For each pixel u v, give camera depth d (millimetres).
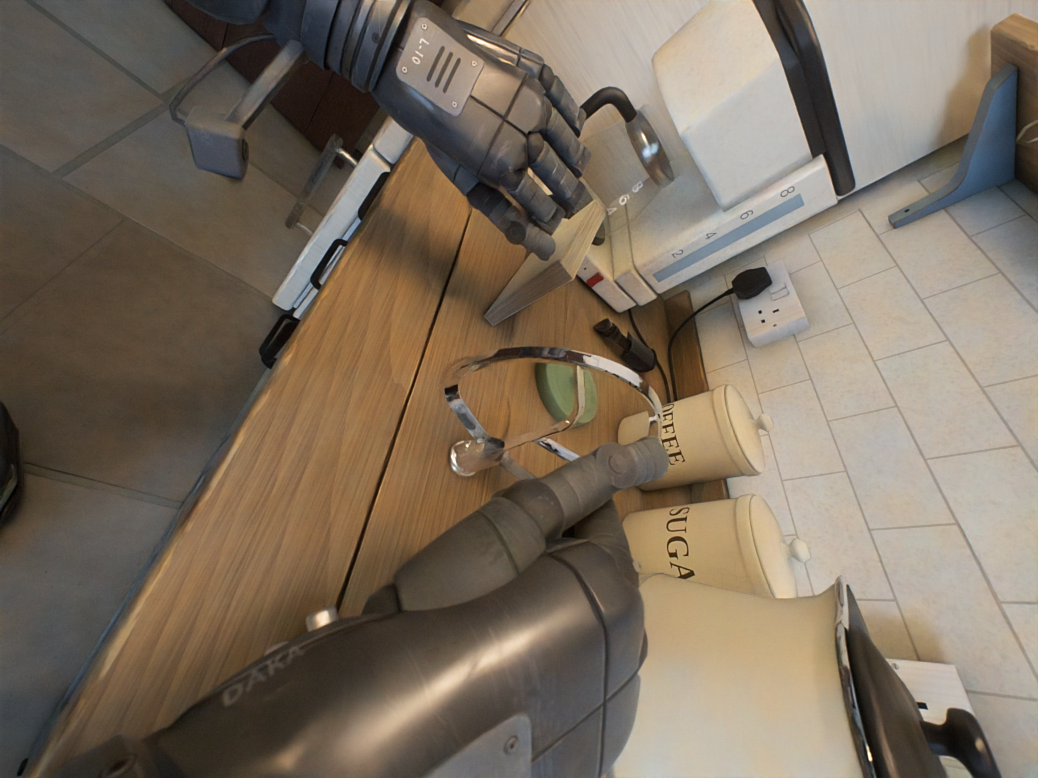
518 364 415
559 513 112
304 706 64
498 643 80
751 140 410
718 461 433
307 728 61
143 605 167
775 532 372
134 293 924
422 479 285
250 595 193
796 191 454
